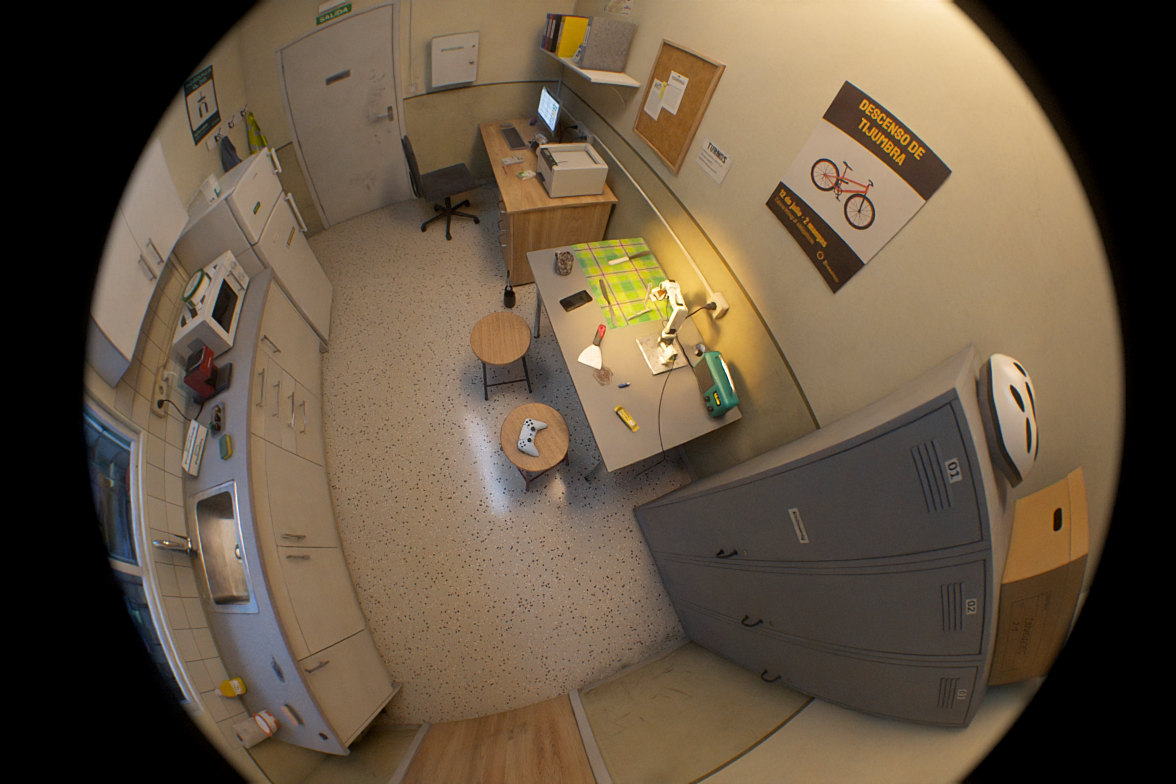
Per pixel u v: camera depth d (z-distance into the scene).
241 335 0.868
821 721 0.514
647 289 1.631
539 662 1.446
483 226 2.542
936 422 0.339
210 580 0.447
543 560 1.698
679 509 1.319
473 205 2.631
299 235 1.353
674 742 0.745
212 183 0.427
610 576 1.736
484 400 1.979
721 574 1.108
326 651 0.752
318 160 1.559
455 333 2.106
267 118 0.823
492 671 1.362
